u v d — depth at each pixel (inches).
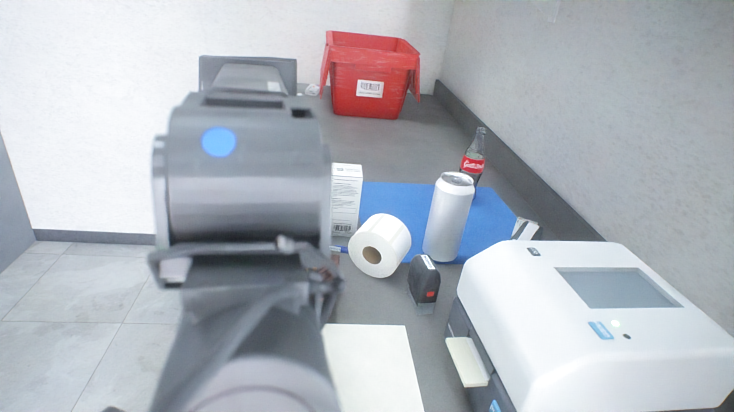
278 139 6.76
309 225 7.25
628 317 16.64
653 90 26.96
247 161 6.56
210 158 6.43
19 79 69.21
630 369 15.18
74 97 71.22
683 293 24.03
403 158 47.25
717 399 17.08
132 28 66.71
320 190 6.88
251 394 5.03
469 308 20.37
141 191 80.63
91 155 76.41
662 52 26.44
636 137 28.14
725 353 15.67
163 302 72.89
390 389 20.57
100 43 67.44
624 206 28.86
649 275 19.46
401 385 20.84
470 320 20.74
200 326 5.81
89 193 80.04
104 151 76.22
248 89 9.62
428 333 24.13
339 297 25.98
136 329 67.16
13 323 65.71
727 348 15.79
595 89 32.54
